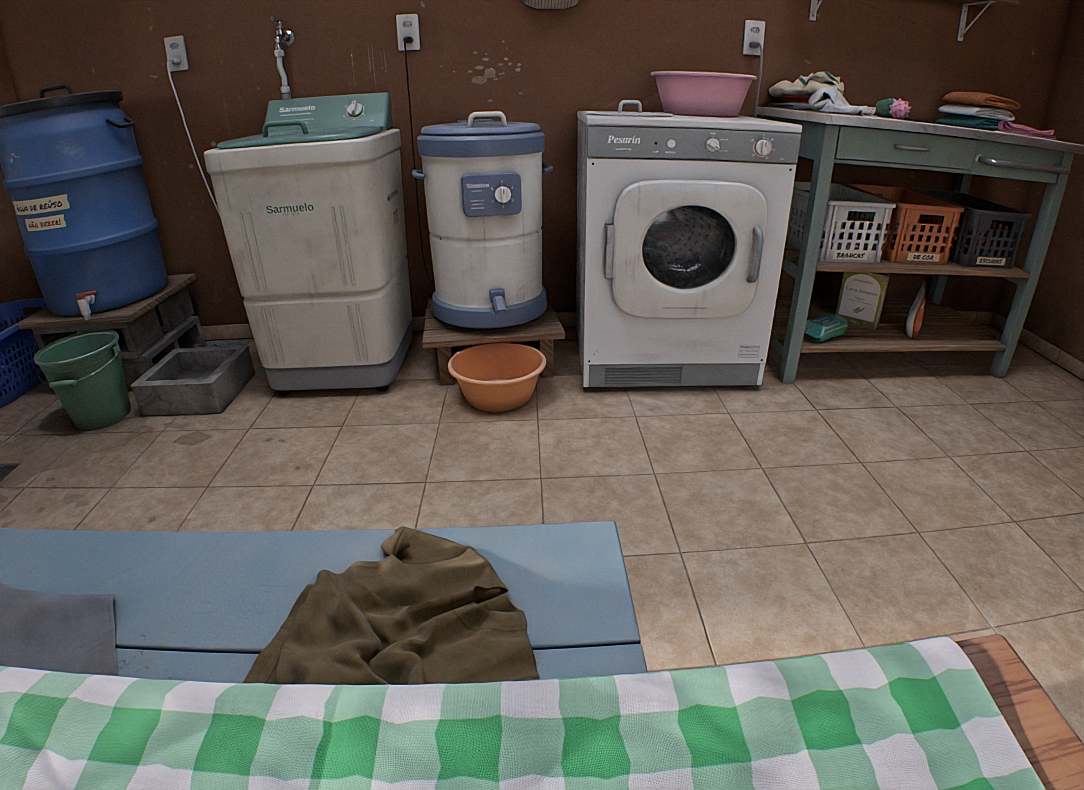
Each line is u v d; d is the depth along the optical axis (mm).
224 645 500
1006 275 1838
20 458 1534
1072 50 1894
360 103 1839
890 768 119
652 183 1558
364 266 1671
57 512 1327
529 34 1878
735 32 1911
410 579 555
